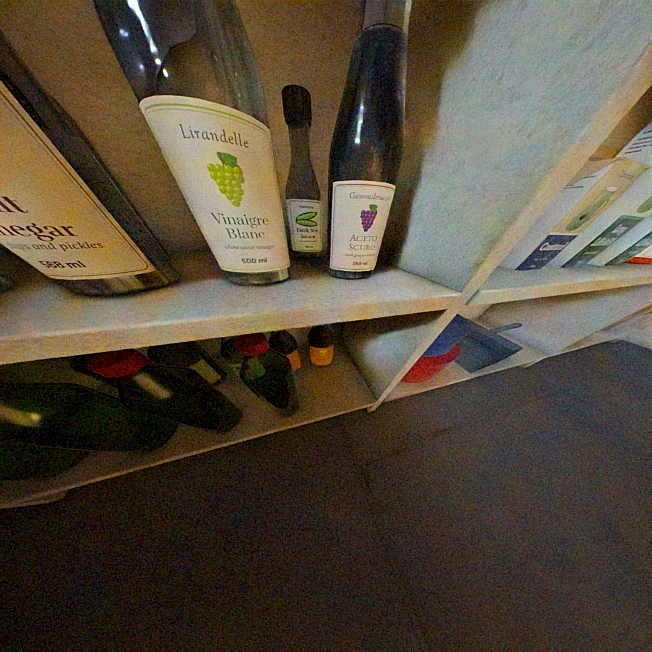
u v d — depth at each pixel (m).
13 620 0.222
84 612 0.228
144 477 0.346
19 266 0.176
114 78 0.162
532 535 0.300
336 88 0.200
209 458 0.377
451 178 0.145
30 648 0.209
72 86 0.160
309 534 0.292
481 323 0.742
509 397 0.540
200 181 0.095
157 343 0.106
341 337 0.577
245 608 0.235
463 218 0.143
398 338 0.268
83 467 0.281
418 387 0.441
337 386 0.435
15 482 0.263
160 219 0.244
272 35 0.167
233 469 0.362
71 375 0.366
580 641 0.224
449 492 0.344
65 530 0.286
